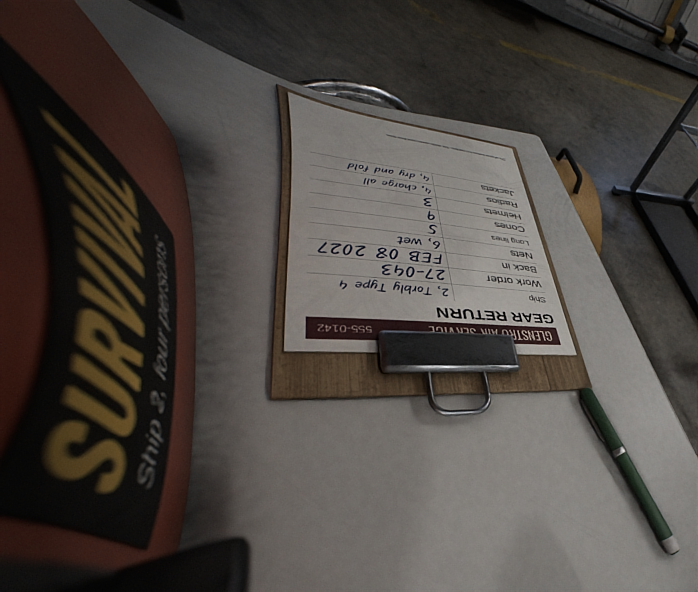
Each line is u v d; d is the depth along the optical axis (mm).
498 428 321
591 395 359
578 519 312
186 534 219
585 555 300
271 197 338
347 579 236
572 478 326
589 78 3040
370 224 360
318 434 267
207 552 109
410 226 377
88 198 180
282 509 239
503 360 337
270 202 336
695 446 1675
